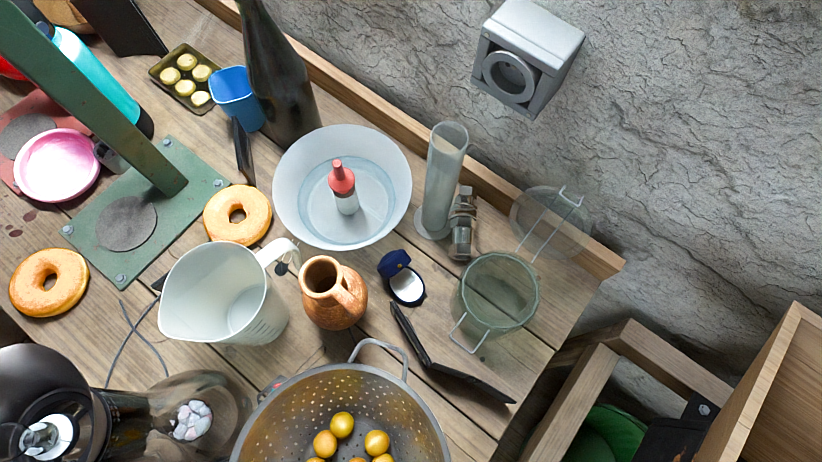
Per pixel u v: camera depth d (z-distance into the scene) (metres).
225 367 0.629
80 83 0.483
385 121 0.736
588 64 0.438
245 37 0.546
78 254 0.663
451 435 0.601
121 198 0.706
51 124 0.754
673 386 0.728
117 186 0.718
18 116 0.763
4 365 0.300
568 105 0.499
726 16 0.330
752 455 0.558
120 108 0.674
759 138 0.387
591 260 0.651
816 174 0.380
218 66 0.789
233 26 0.841
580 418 0.739
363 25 0.643
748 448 0.555
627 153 0.497
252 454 0.509
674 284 0.633
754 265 0.499
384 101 0.721
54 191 0.711
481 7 0.476
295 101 0.634
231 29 0.847
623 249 0.651
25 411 0.327
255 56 0.562
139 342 0.639
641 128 0.456
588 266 0.670
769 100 0.358
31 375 0.313
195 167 0.732
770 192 0.418
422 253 0.693
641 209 0.546
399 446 0.570
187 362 0.630
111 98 0.653
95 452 0.305
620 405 1.235
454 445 0.597
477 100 0.604
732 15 0.327
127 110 0.688
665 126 0.435
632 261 0.659
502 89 0.465
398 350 0.520
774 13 0.309
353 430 0.584
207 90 0.794
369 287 0.672
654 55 0.388
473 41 0.523
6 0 0.388
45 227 0.700
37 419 0.330
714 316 0.623
